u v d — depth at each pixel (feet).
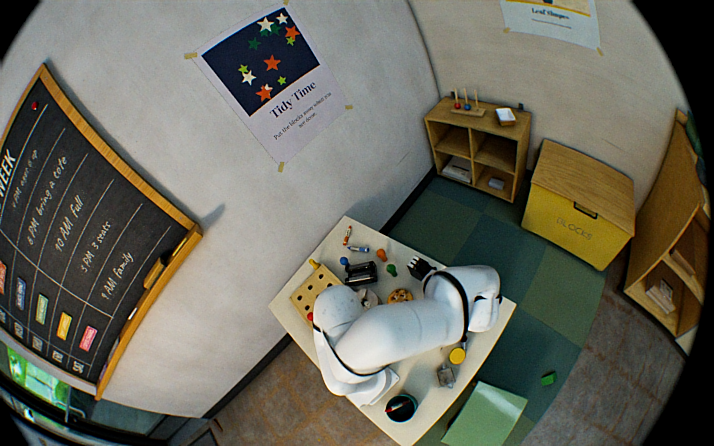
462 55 3.037
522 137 2.766
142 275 2.183
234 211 2.769
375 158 3.896
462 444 1.654
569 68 1.586
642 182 1.300
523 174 3.813
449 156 5.106
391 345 0.782
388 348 0.781
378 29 2.731
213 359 3.469
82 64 0.833
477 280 1.003
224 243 2.850
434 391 1.756
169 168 2.049
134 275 2.108
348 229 3.377
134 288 2.147
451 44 2.993
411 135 4.231
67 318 1.442
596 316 1.977
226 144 2.357
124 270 1.999
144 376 2.592
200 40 1.598
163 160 1.969
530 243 3.387
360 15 2.452
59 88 0.719
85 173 1.356
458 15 2.358
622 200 1.559
